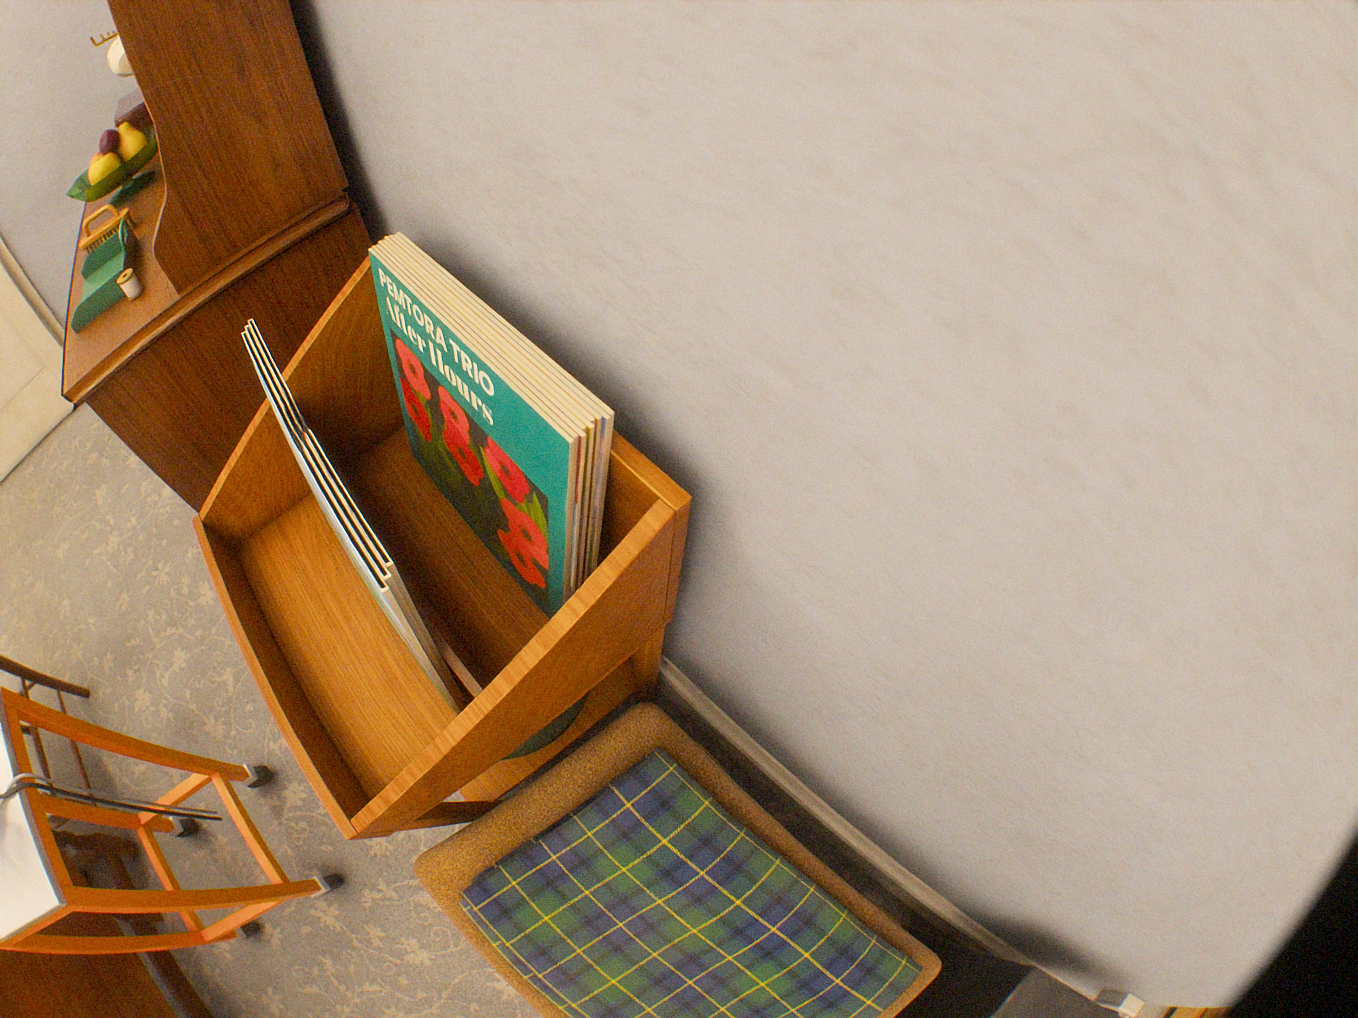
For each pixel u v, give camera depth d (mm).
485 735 421
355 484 729
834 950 373
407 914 757
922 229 171
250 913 586
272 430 622
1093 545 165
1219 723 109
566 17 237
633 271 335
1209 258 83
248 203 551
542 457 413
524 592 626
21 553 1276
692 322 319
